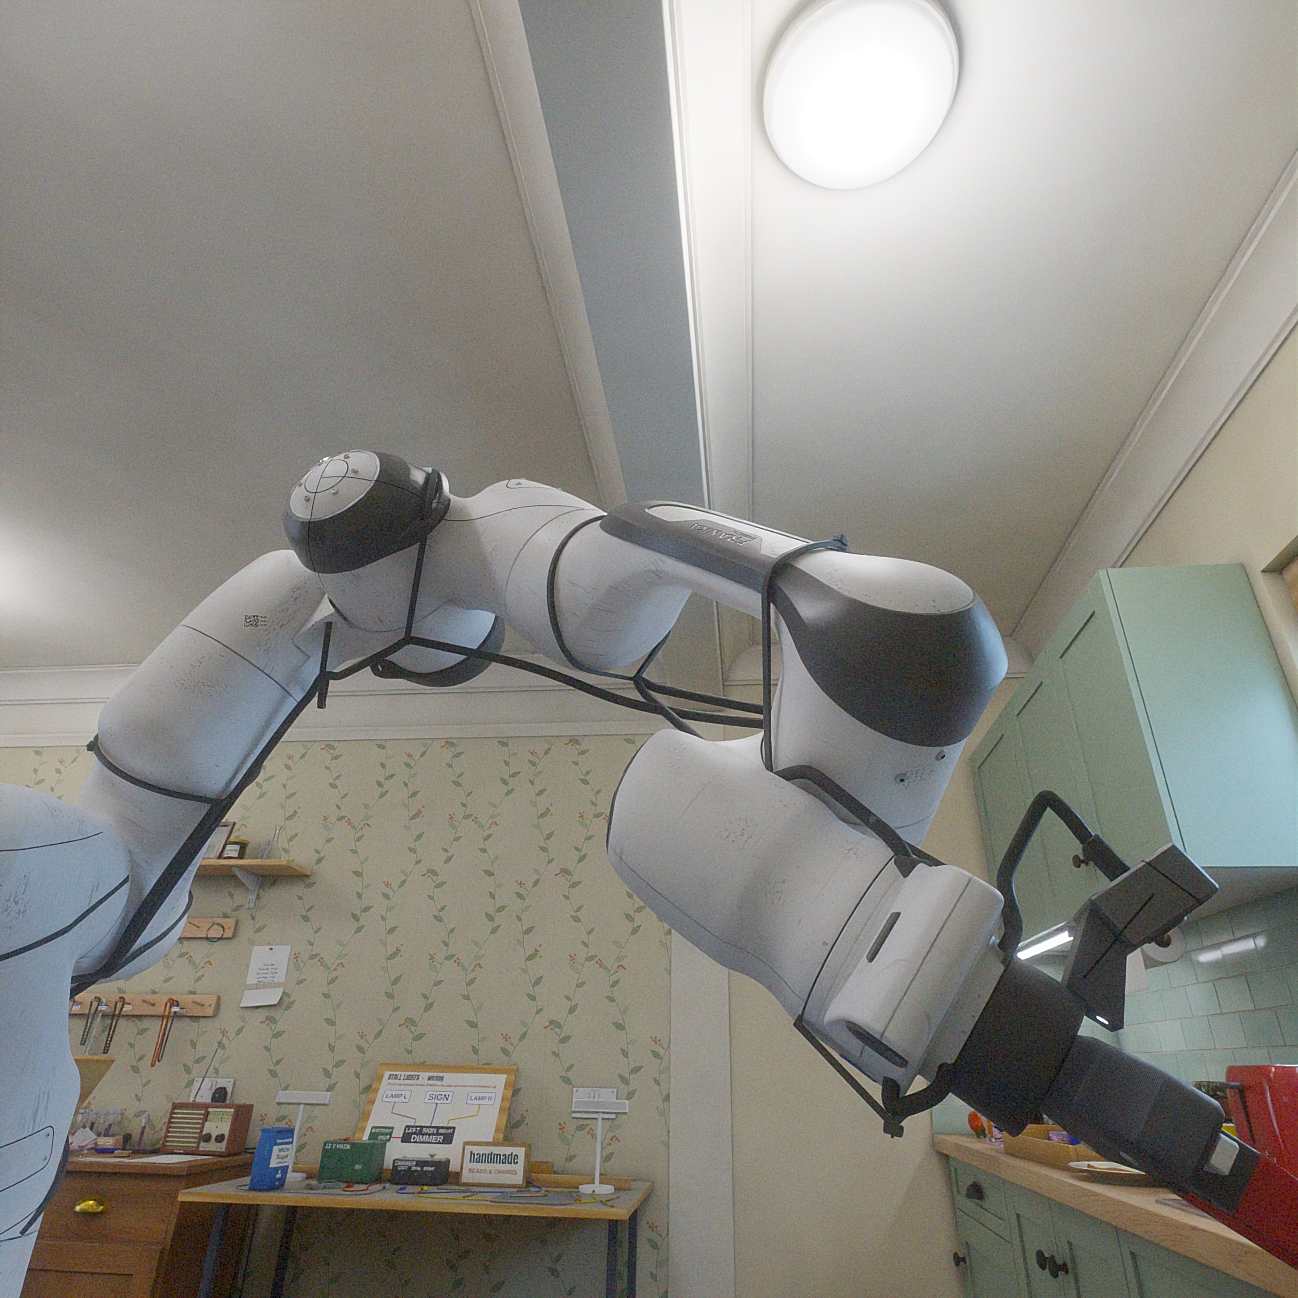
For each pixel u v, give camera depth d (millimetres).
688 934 362
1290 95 1414
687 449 1899
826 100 1361
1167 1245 1104
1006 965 320
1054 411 2096
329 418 2174
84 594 3029
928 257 1709
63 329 1926
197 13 1338
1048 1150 1709
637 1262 2476
